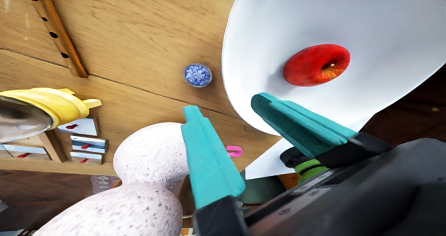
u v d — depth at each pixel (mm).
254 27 133
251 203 1267
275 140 325
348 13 143
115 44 149
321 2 133
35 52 145
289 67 164
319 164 389
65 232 67
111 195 91
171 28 146
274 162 533
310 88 217
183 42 157
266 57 171
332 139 50
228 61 119
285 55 176
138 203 89
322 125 57
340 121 199
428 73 147
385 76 175
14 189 1454
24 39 136
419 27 137
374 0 133
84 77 161
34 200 1684
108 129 233
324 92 217
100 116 212
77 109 159
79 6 125
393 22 144
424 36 139
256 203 1291
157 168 135
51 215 2091
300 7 133
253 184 1527
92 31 139
